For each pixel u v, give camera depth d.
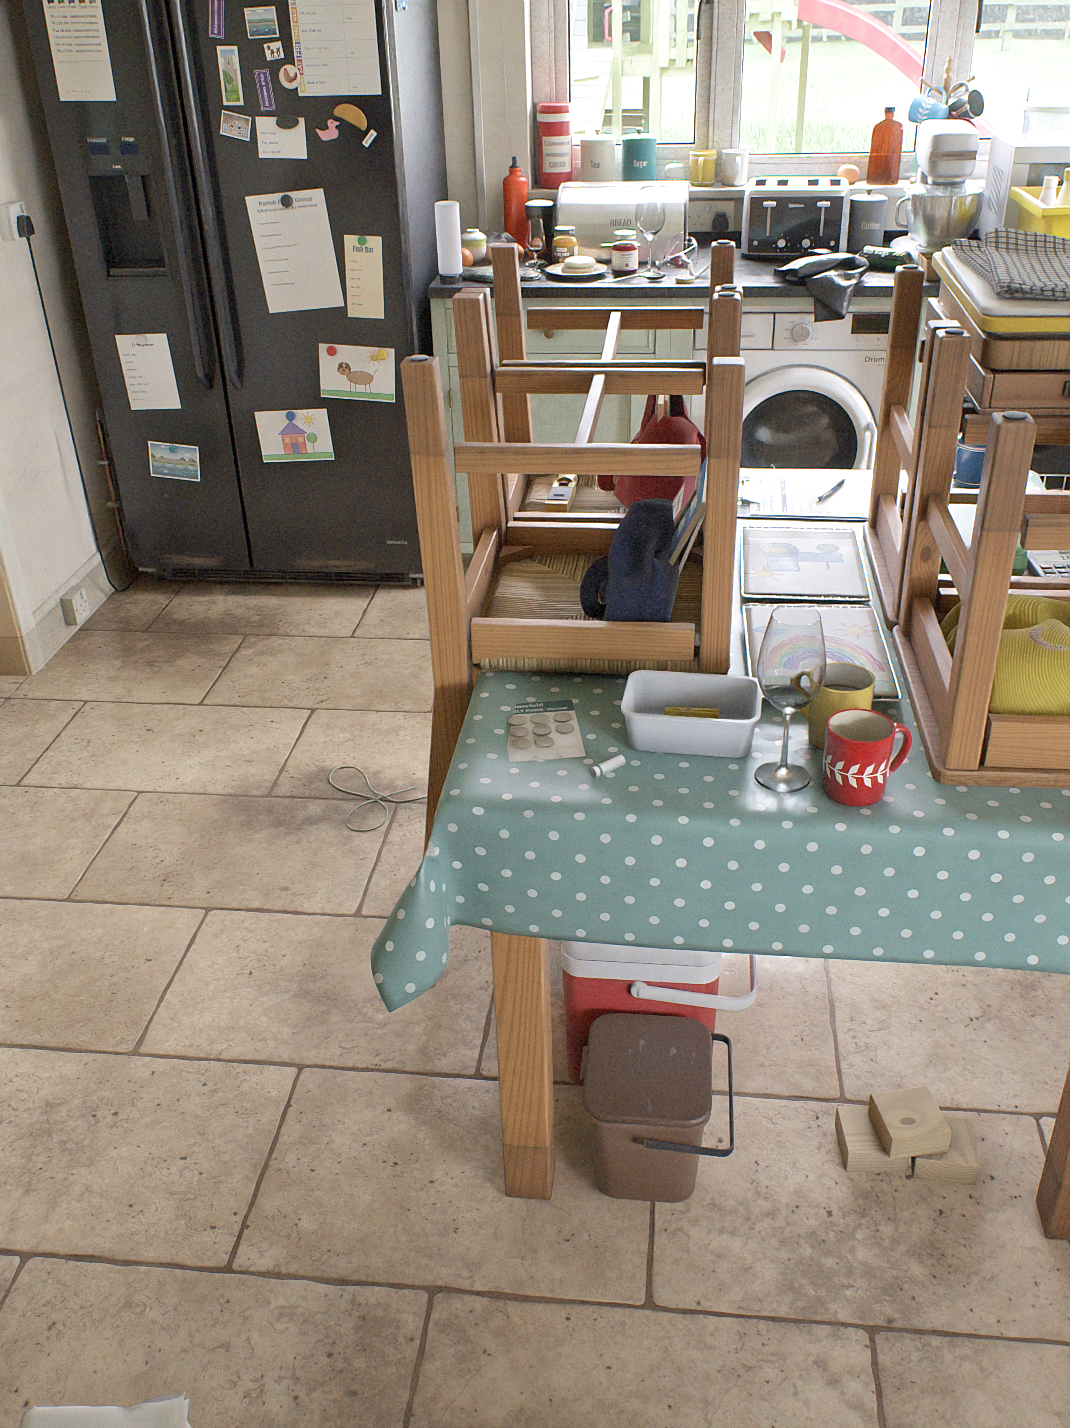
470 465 1.703
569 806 1.559
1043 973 2.388
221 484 3.738
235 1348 1.779
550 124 3.824
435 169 3.723
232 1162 2.059
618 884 1.589
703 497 1.792
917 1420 1.665
